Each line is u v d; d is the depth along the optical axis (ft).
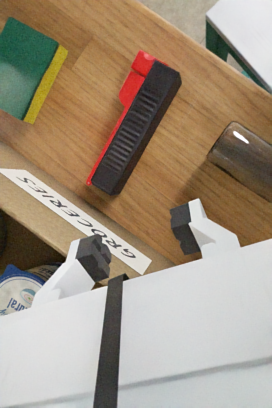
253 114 0.957
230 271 0.333
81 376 0.316
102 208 1.074
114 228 0.988
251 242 0.986
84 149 1.072
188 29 3.818
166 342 0.304
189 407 0.261
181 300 0.332
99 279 0.542
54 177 1.101
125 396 0.291
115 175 0.950
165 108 0.971
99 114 1.053
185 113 0.997
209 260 0.359
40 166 1.108
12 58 1.014
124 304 0.360
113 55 1.029
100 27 1.031
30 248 1.125
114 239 0.890
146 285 0.367
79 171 1.081
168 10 3.848
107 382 0.259
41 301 0.466
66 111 1.075
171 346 0.299
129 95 0.922
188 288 0.339
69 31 1.052
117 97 1.036
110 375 0.264
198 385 0.271
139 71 0.913
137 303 0.353
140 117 0.921
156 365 0.291
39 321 0.397
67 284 0.501
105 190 0.958
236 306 0.301
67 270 0.501
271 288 0.299
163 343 0.305
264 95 0.947
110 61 1.032
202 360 0.277
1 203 0.675
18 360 0.365
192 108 0.992
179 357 0.288
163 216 1.035
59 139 1.087
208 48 1.822
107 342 0.301
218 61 0.966
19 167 0.972
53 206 0.839
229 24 1.466
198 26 3.793
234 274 0.328
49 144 1.096
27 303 0.894
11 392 0.337
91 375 0.312
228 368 0.269
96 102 1.052
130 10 1.007
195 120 0.993
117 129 0.938
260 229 0.978
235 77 0.960
